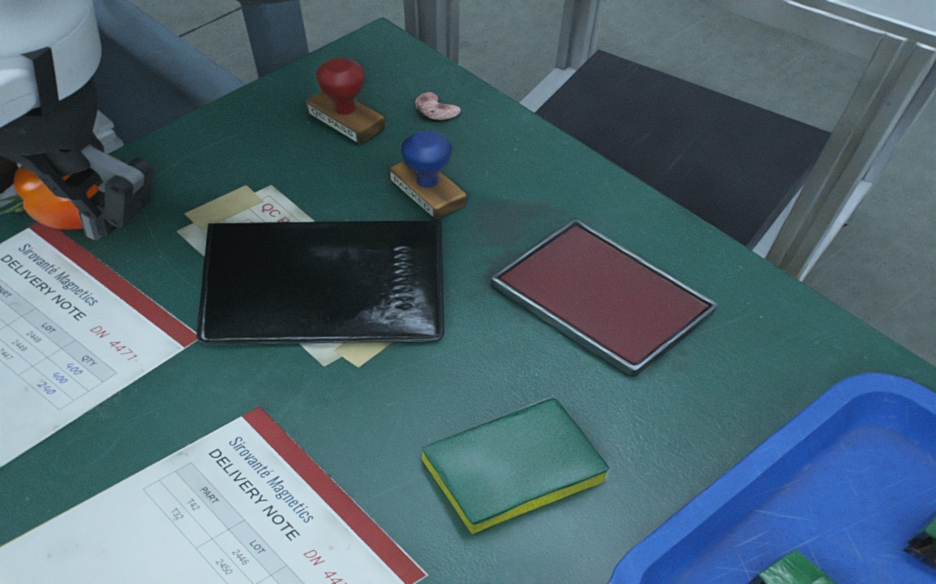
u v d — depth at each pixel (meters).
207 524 0.612
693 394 0.663
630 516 0.619
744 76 1.834
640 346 0.669
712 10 1.925
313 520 0.614
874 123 0.965
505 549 0.607
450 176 0.758
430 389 0.664
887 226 1.659
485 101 0.799
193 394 0.660
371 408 0.656
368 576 0.596
